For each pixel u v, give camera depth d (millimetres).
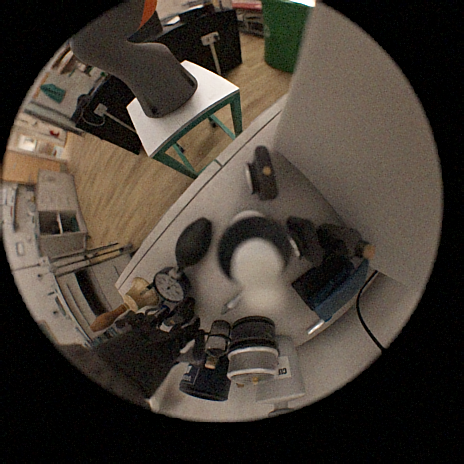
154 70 197
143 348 53
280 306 166
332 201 140
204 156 983
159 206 1041
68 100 816
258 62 928
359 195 83
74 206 1263
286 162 177
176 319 143
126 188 1133
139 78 198
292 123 100
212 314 188
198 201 199
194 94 338
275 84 891
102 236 1218
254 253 61
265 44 659
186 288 176
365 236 104
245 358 88
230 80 976
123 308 141
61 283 226
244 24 745
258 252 60
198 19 297
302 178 172
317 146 96
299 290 152
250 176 138
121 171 1164
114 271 633
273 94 894
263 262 54
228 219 190
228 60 841
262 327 147
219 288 188
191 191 204
